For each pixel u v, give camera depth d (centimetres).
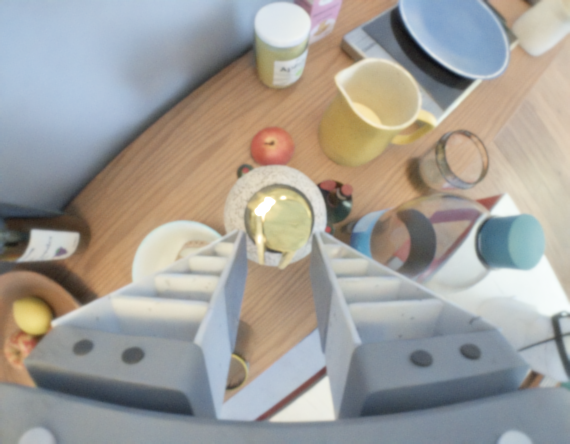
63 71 26.4
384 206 48.3
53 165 37.0
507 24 55.9
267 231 6.8
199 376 5.0
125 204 44.8
